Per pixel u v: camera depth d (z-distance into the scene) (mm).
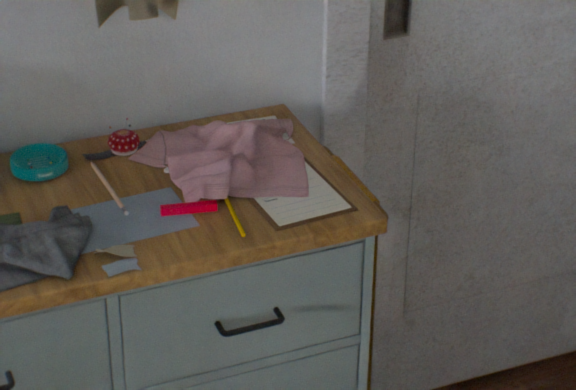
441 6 2390
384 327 2740
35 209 1958
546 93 2600
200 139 2153
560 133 2669
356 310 2040
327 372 2081
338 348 2068
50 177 2034
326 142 2384
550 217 2778
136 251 1857
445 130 2541
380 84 2422
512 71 2536
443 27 2416
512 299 2857
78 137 2191
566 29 2538
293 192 1997
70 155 2111
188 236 1895
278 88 2305
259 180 2030
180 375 1958
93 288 1790
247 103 2294
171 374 1950
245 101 2290
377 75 2409
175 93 2225
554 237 2814
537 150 2666
